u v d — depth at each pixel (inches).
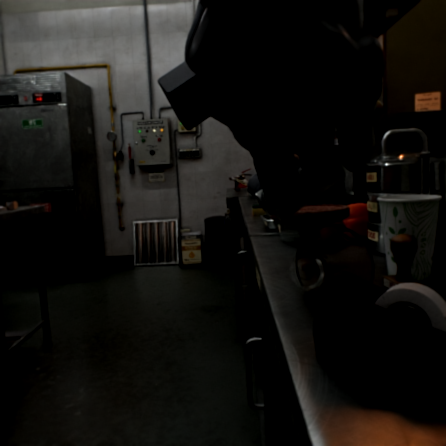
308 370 13.52
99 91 186.68
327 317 13.88
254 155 9.58
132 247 194.36
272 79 8.19
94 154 186.60
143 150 182.71
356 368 13.51
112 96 186.80
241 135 8.99
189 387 81.34
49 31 184.22
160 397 78.26
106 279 168.66
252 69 8.38
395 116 40.43
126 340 105.84
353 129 10.62
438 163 27.78
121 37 183.84
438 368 12.12
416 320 12.99
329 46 7.81
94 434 68.10
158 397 78.30
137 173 190.43
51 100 157.10
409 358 12.52
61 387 83.87
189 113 9.41
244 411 72.40
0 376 79.00
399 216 22.13
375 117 40.48
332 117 8.84
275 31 7.81
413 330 12.42
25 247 163.80
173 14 182.27
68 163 159.71
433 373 12.23
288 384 13.91
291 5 7.71
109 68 183.21
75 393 81.27
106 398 78.88
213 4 7.69
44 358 97.77
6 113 158.09
